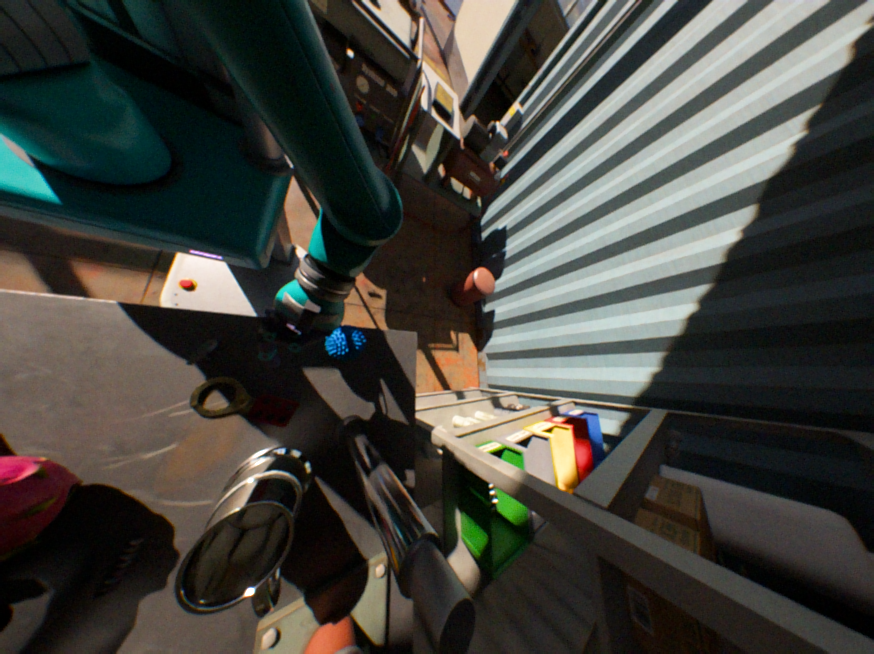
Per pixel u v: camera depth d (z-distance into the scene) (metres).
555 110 1.423
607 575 0.218
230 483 0.238
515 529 0.481
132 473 0.204
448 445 0.468
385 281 1.395
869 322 0.492
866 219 0.506
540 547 0.656
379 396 0.384
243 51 0.091
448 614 0.075
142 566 0.195
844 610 0.429
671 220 0.836
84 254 0.669
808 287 0.576
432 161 1.356
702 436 0.716
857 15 0.554
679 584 0.161
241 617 0.226
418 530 0.109
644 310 0.902
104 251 0.697
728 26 0.756
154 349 0.230
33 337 0.185
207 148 0.317
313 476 0.297
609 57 1.149
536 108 1.592
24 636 0.140
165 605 0.198
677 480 0.423
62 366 0.191
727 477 0.642
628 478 0.321
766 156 0.654
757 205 0.672
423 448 0.734
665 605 0.206
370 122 1.034
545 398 1.114
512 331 1.546
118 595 0.184
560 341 1.187
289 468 0.251
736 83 0.733
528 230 1.526
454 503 0.472
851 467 0.497
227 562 0.189
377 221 0.179
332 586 0.275
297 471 0.259
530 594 0.520
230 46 0.090
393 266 1.460
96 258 0.683
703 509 0.338
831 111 0.575
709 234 0.760
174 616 0.200
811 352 0.565
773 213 0.644
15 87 0.164
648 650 0.212
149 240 0.280
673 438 0.612
